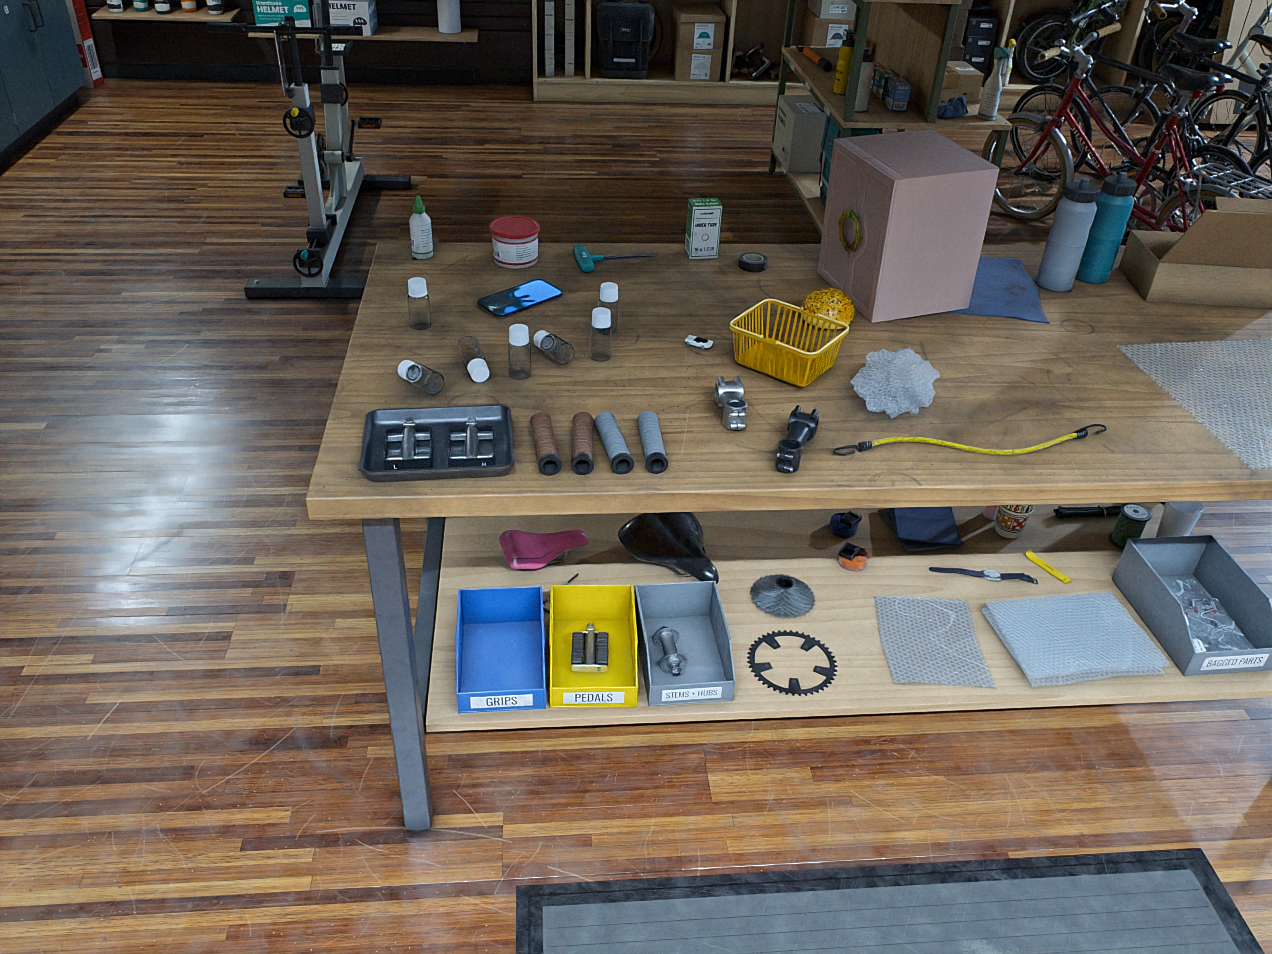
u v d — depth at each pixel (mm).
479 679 2030
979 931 1893
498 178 4945
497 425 1627
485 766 2151
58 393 3243
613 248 2208
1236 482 1595
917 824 2080
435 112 5740
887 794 2136
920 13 4022
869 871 1988
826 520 2499
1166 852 2051
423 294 1841
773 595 2231
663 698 1989
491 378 1747
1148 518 2409
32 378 3308
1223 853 2055
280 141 5242
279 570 2616
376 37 5740
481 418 1634
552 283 2056
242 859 1953
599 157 5249
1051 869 2004
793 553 2392
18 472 2902
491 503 1491
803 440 1579
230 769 2118
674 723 2266
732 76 6144
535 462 1553
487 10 5960
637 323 1932
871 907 1922
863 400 1740
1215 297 2092
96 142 5115
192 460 2983
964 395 1768
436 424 1622
